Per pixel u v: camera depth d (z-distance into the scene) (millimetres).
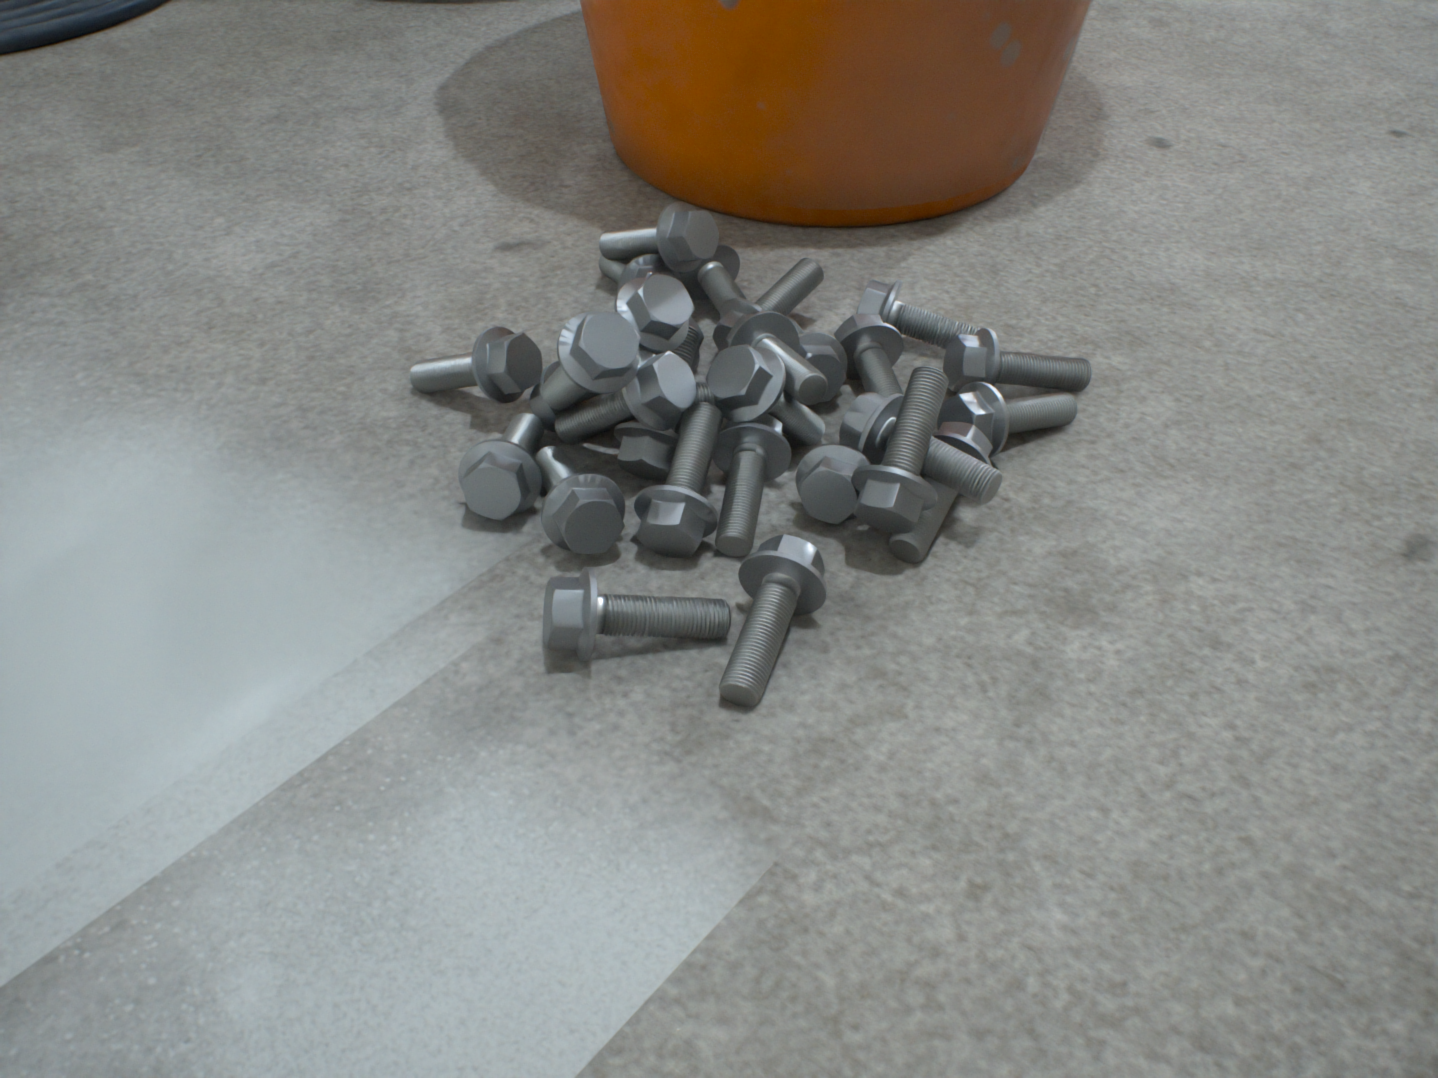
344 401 481
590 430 439
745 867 323
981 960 304
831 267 566
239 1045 287
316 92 712
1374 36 793
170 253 568
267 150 652
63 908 313
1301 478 450
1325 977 302
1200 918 314
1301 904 317
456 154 652
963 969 302
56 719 359
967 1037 289
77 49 754
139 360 501
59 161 638
